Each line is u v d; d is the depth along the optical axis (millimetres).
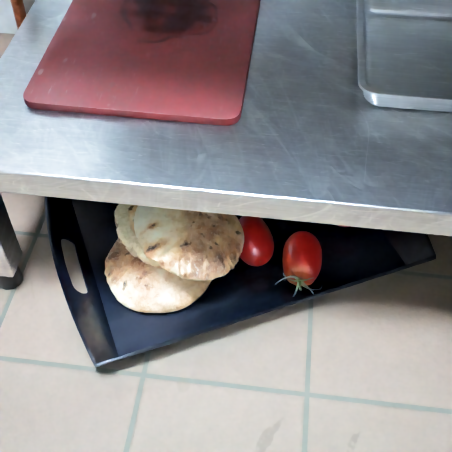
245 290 879
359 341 832
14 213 973
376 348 825
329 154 721
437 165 710
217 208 700
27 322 847
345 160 714
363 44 810
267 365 809
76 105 757
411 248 912
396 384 793
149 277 849
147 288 843
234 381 794
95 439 744
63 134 740
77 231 940
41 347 823
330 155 720
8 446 738
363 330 843
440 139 738
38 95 769
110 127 748
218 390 786
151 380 794
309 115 765
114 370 802
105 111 757
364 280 858
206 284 868
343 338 835
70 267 907
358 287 888
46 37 868
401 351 823
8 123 752
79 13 888
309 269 848
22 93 789
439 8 893
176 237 804
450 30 879
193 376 798
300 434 750
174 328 839
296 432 752
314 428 755
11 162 709
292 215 694
